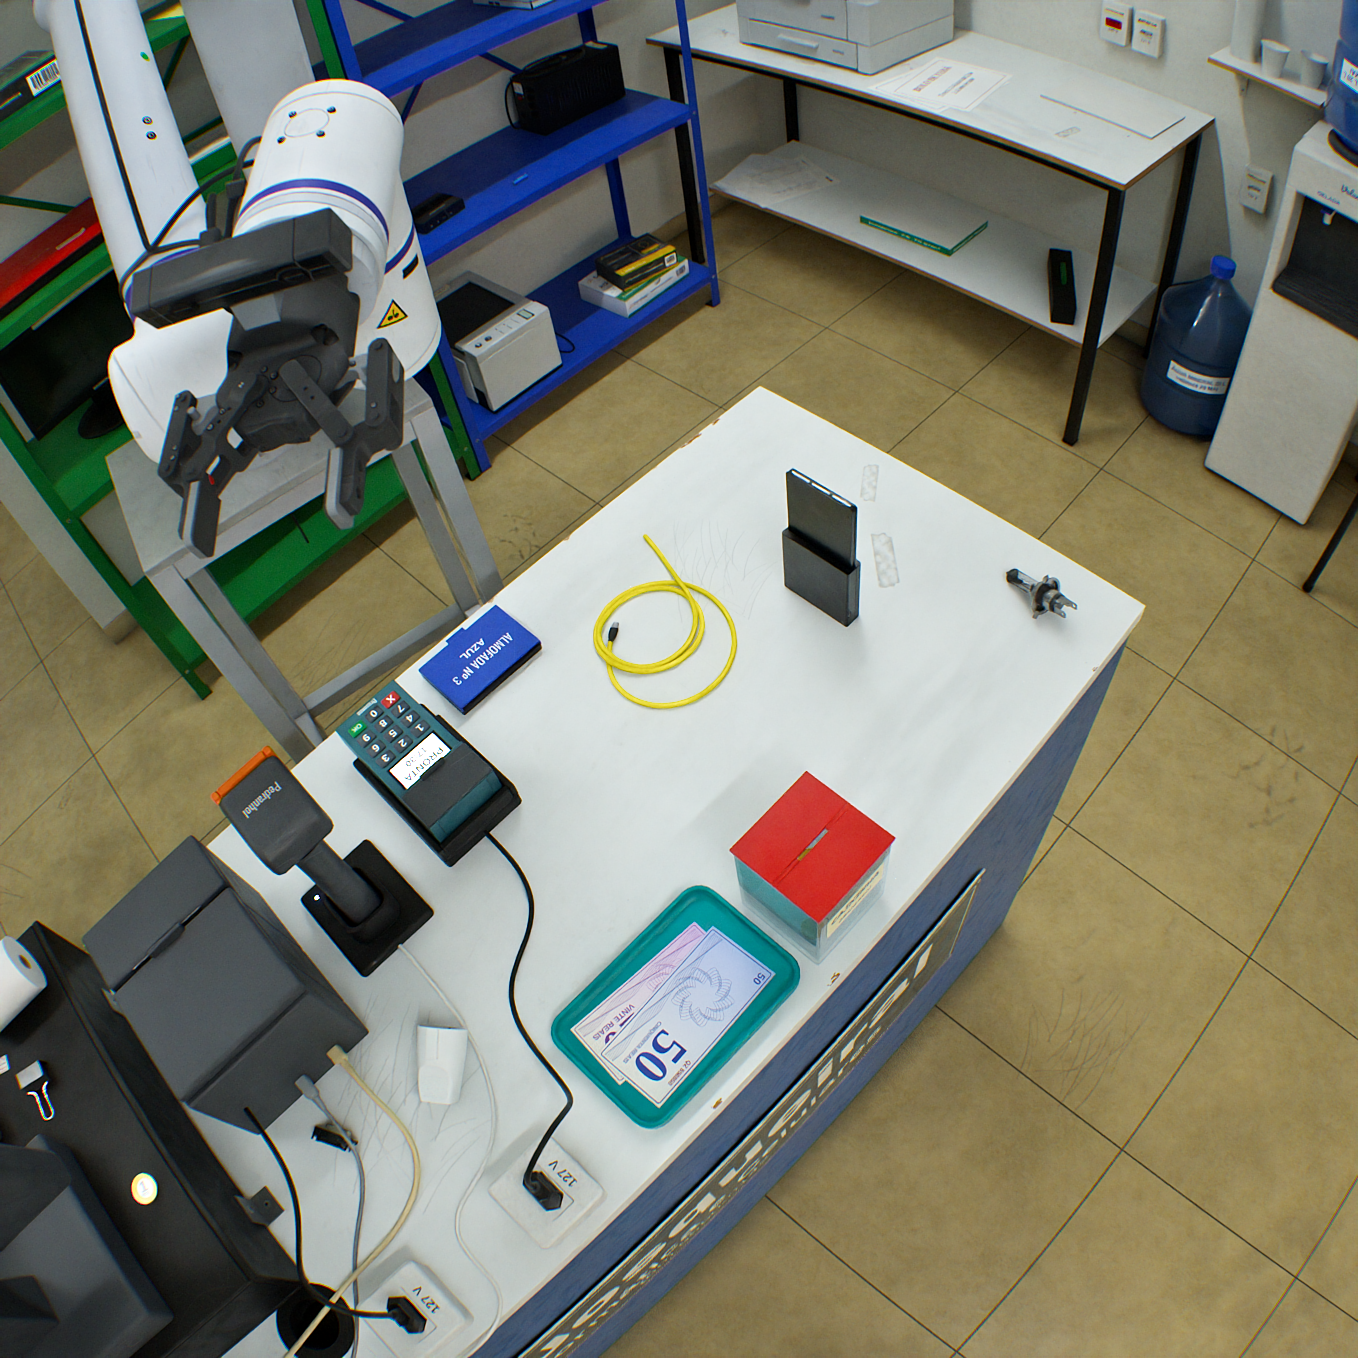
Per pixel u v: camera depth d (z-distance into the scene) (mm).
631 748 971
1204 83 1897
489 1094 794
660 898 883
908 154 2761
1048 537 2277
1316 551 2179
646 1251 968
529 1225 703
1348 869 1739
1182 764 1919
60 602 2536
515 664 1031
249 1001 716
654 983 835
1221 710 1975
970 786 911
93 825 2107
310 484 1294
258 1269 641
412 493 1768
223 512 1247
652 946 855
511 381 2504
